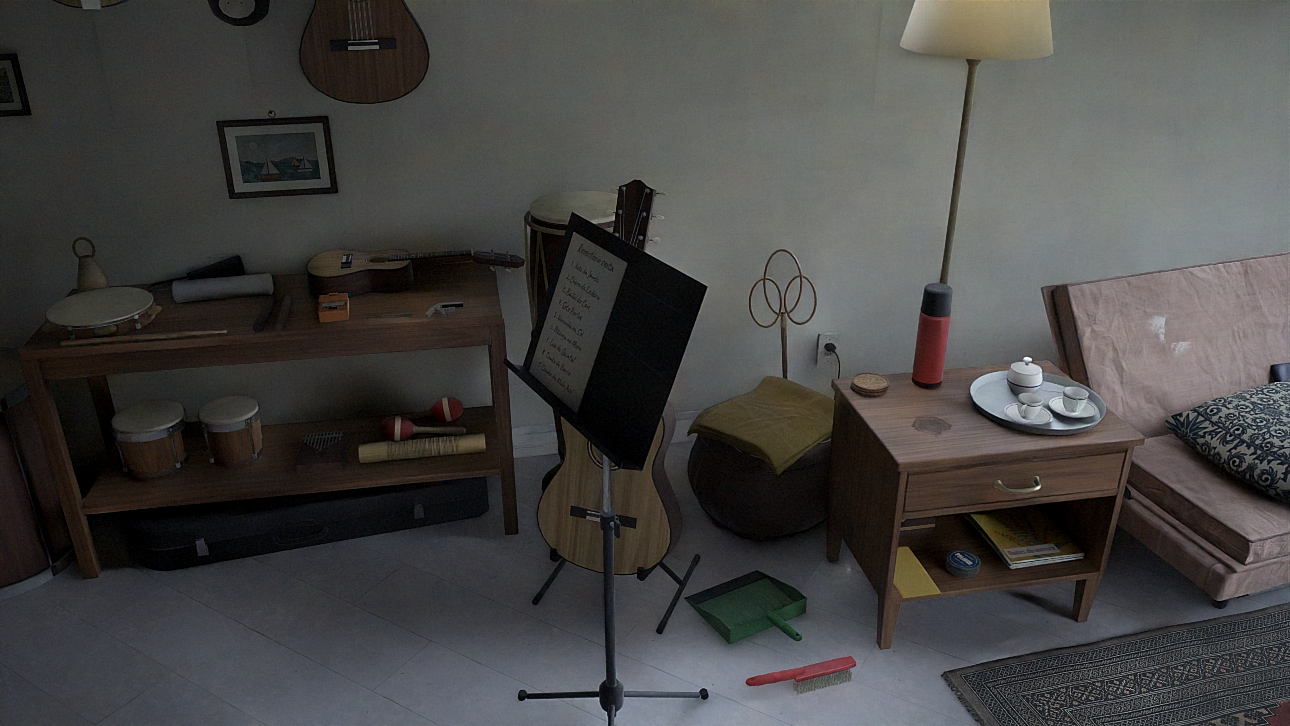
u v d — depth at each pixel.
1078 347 2.823
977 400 2.575
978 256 3.447
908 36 2.604
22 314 2.959
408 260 2.917
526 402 3.374
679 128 3.078
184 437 2.917
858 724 2.350
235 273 2.949
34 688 2.460
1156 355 2.872
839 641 2.607
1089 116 3.302
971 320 3.549
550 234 2.799
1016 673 2.487
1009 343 3.617
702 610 2.686
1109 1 3.149
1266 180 3.524
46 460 2.804
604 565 2.103
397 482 2.909
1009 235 3.434
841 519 2.747
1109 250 3.529
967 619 2.680
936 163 3.276
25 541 2.769
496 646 2.596
